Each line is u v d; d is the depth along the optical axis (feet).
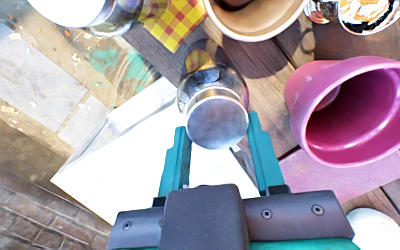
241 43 1.029
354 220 1.556
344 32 0.999
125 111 3.450
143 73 3.610
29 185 3.793
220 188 0.271
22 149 4.082
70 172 2.264
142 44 1.036
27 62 3.537
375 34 1.003
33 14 3.169
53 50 3.437
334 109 1.112
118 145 2.066
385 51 1.043
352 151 0.946
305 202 0.294
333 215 0.272
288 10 0.717
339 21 0.756
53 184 4.106
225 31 0.704
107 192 2.424
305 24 0.982
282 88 1.149
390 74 0.799
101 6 0.354
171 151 0.516
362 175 1.413
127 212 0.372
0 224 3.186
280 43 1.030
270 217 0.293
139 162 2.179
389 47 1.034
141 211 0.365
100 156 2.142
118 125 3.593
